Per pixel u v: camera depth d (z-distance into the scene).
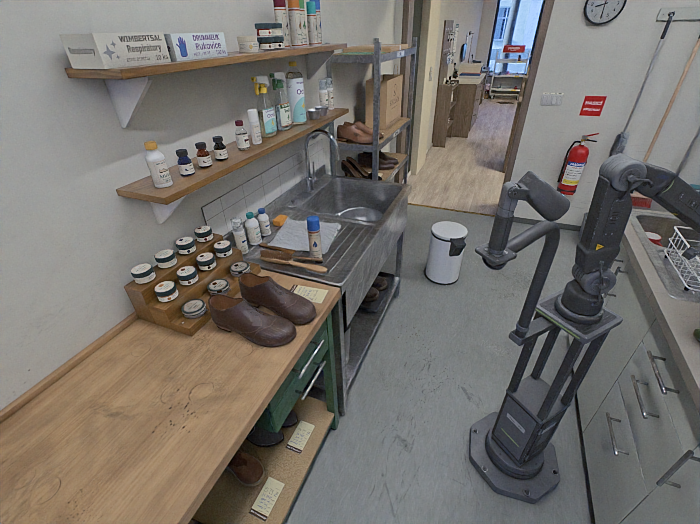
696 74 2.503
